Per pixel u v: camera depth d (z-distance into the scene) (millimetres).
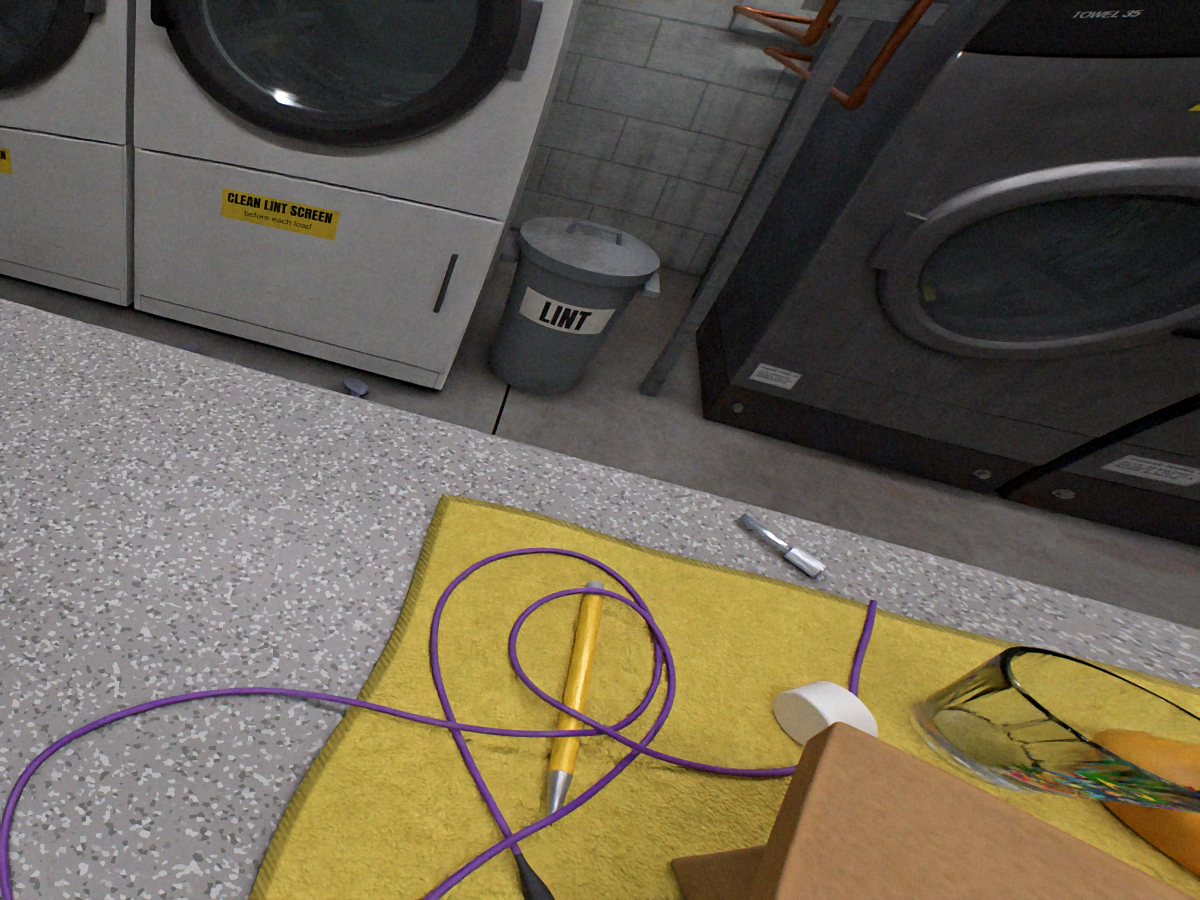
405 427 427
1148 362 1213
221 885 209
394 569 337
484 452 410
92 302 2072
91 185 1775
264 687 278
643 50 2052
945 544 1366
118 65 1528
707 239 2351
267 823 229
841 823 161
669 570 330
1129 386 1248
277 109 1415
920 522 1422
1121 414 1284
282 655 294
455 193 1417
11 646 291
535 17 1106
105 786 239
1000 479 1471
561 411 1748
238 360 1870
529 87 1219
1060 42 991
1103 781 212
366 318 1703
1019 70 1028
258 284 1767
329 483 385
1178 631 310
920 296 1279
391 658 289
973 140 1105
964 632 294
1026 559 1339
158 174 1676
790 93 1929
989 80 1048
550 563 336
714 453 1624
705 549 347
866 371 1454
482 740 256
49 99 1658
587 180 2418
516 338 1749
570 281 1548
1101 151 1053
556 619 308
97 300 2082
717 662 284
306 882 207
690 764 239
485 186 1381
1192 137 1014
